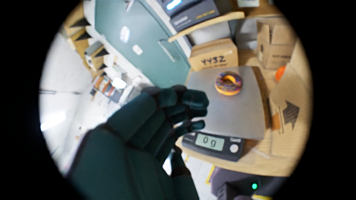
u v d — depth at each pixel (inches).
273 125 3.93
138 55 30.18
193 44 19.18
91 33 16.34
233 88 7.39
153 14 12.25
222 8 6.98
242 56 11.98
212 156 6.76
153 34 18.95
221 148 6.26
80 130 84.64
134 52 28.74
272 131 3.92
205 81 12.13
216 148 6.57
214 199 13.66
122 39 21.90
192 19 6.82
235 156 4.90
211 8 4.49
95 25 12.62
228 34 11.99
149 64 34.49
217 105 8.87
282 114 2.77
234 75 8.15
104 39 21.43
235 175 13.45
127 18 13.02
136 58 32.49
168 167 37.27
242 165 4.53
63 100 32.58
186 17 6.74
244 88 7.50
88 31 14.55
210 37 15.10
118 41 23.03
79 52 19.77
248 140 5.72
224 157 5.72
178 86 2.12
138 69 41.21
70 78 35.44
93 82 59.00
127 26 16.06
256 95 6.05
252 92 6.55
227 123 7.02
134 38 21.26
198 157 8.18
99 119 134.14
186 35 16.23
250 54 10.73
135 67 40.22
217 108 8.67
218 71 11.58
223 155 5.74
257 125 4.73
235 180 12.18
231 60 10.86
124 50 28.37
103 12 8.48
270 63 5.87
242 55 12.09
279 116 3.18
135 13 11.66
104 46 26.55
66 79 28.77
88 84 104.01
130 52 29.15
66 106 42.15
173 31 16.86
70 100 50.49
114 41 23.03
